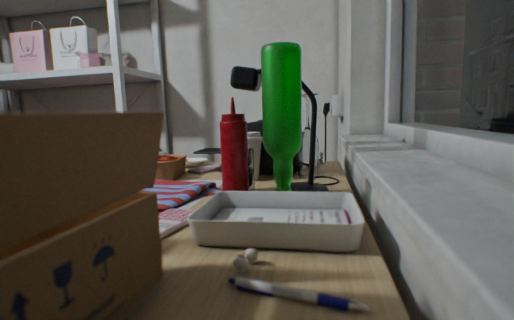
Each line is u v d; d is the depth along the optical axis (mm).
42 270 222
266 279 367
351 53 998
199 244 462
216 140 1739
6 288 198
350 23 999
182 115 1751
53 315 231
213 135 1738
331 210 570
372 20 974
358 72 1003
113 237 294
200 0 1642
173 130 1774
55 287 232
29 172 201
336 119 1613
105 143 265
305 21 1569
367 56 991
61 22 1794
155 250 363
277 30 1598
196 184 776
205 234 453
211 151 1036
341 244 422
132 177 314
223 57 1665
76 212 251
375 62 990
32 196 208
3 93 1892
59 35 1517
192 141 1764
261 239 440
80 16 1768
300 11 1566
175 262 418
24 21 1832
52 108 1885
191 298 334
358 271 378
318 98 1613
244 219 537
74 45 1511
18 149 190
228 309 313
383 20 968
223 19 1636
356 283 352
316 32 1568
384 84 995
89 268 266
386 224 494
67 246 243
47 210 222
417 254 342
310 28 1570
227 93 1689
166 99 1753
